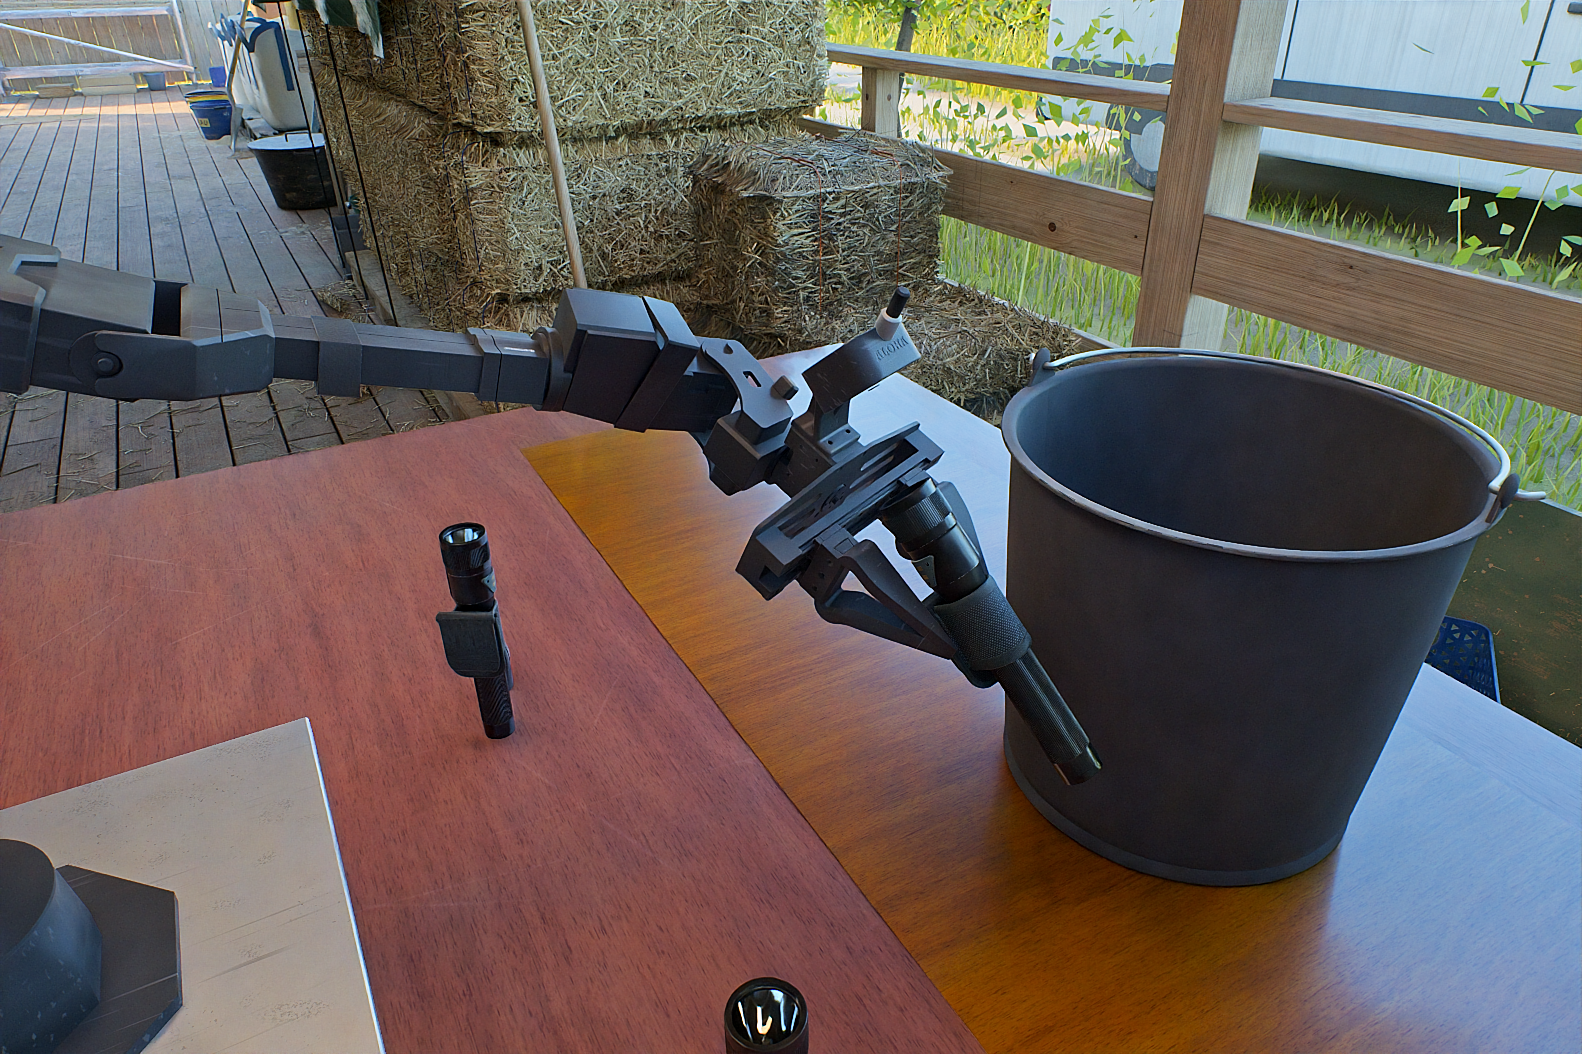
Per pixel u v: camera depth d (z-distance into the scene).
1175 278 1.926
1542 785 0.757
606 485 1.195
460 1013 0.605
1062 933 0.648
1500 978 0.616
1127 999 0.607
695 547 1.069
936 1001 0.608
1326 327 1.687
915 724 0.823
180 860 0.686
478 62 2.235
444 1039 0.591
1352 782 0.650
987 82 2.230
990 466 1.229
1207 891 0.675
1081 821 0.700
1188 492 0.821
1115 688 0.626
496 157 2.380
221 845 0.698
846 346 0.508
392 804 0.754
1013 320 2.099
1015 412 0.697
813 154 2.265
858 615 0.560
